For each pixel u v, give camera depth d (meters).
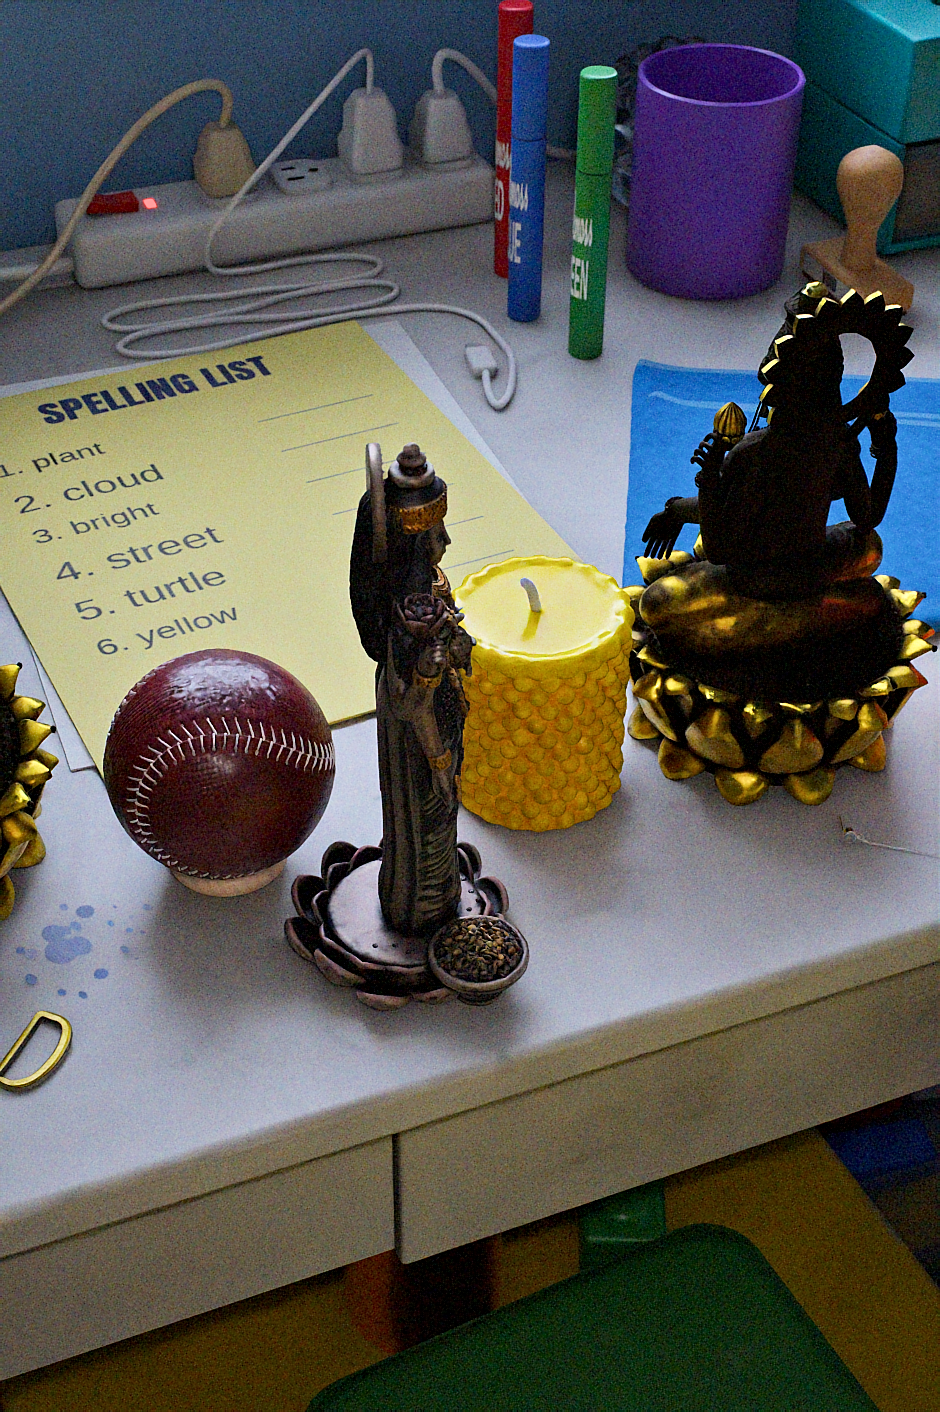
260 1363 0.848
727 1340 0.774
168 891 0.646
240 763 0.596
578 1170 0.677
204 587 0.776
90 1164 0.559
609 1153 0.678
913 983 0.688
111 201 0.975
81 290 0.977
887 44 0.960
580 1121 0.660
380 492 0.515
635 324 0.955
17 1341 0.613
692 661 0.672
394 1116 0.585
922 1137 1.452
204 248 0.972
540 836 0.668
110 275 0.974
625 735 0.710
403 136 1.073
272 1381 0.842
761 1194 0.920
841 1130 1.486
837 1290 0.880
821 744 0.662
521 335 0.945
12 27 0.958
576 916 0.638
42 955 0.623
